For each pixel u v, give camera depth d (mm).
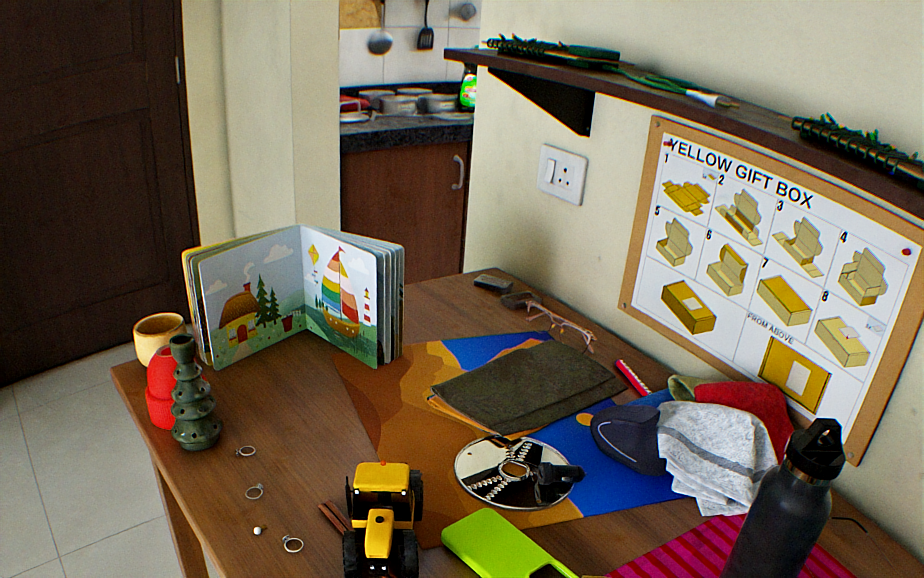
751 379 939
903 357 712
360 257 900
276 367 1014
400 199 2191
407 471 702
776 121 618
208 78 2019
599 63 745
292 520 788
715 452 840
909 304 674
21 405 2277
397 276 930
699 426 855
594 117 961
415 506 757
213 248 905
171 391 824
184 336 787
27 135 1809
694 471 836
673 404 880
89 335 2455
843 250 719
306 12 1548
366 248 900
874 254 684
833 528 820
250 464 854
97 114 1900
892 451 789
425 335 1094
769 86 692
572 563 757
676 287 983
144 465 2039
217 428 861
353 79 2294
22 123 1769
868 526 828
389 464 709
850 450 838
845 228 702
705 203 865
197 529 777
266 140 1969
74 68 1742
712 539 792
